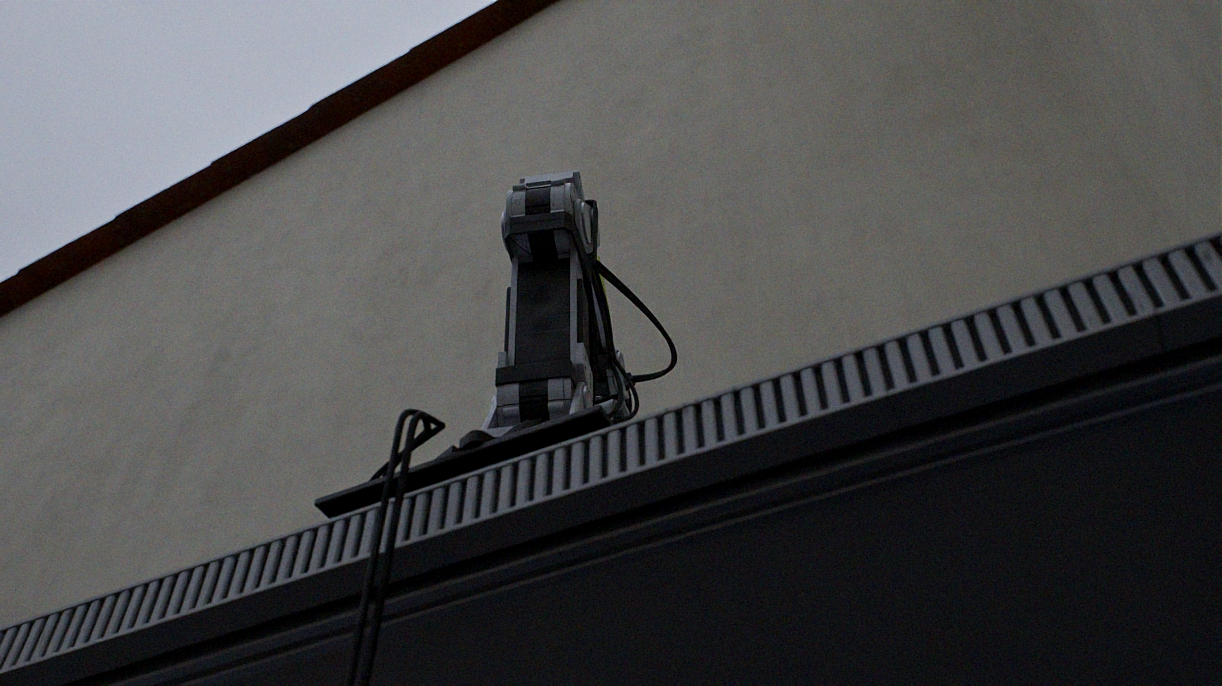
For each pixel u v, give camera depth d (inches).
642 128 114.81
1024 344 23.18
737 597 30.93
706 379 85.33
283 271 127.18
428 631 31.82
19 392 134.33
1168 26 57.76
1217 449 26.82
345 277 120.28
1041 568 30.10
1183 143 62.79
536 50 138.18
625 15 134.01
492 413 35.90
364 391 104.13
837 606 31.28
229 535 97.93
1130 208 78.77
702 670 33.55
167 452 111.43
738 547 29.33
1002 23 99.97
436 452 93.47
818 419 24.25
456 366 100.59
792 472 25.56
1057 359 23.08
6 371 139.80
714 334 88.46
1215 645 32.81
